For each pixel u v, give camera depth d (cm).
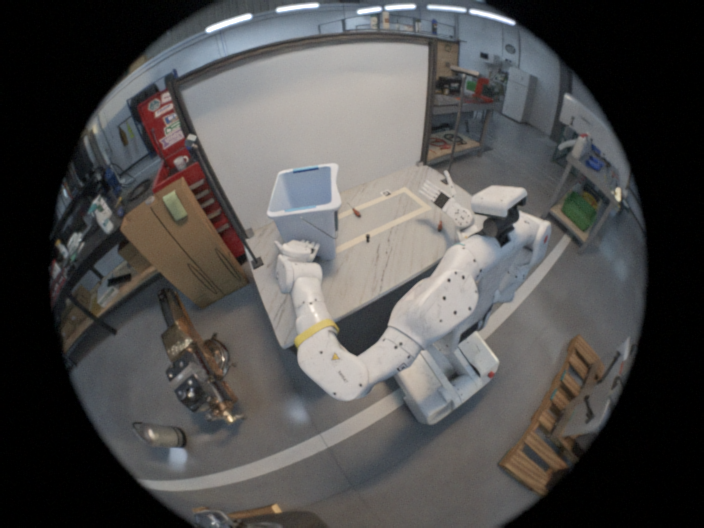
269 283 104.4
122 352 157.3
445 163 284.1
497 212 42.7
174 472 96.5
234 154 89.8
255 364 153.1
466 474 96.5
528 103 367.2
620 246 178.0
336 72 82.7
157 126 122.8
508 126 389.1
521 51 281.9
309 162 113.5
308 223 83.3
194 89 59.2
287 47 63.8
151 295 196.5
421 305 41.7
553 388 110.3
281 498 96.4
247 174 100.4
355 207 129.5
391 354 42.1
